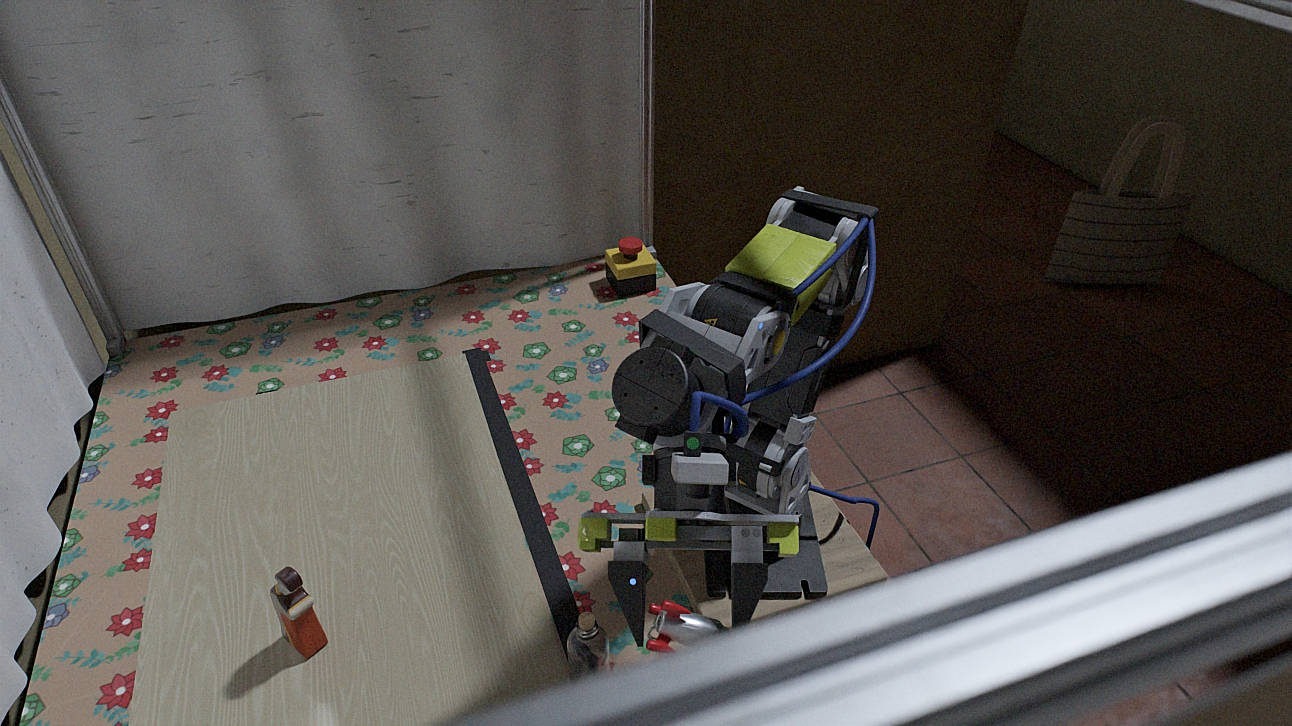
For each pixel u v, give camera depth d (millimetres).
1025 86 4001
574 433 1115
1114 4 3460
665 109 1947
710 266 2259
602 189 1423
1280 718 123
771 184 2173
